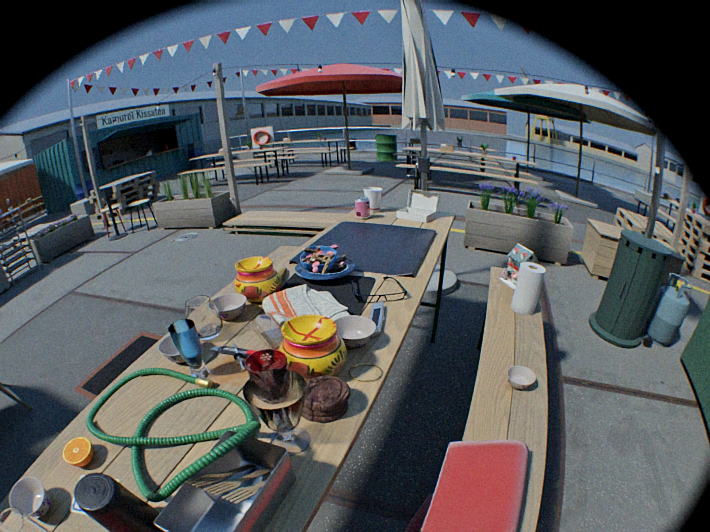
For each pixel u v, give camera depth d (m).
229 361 0.812
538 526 1.040
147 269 3.251
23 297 3.157
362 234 1.445
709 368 1.234
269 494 0.461
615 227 2.553
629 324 1.758
